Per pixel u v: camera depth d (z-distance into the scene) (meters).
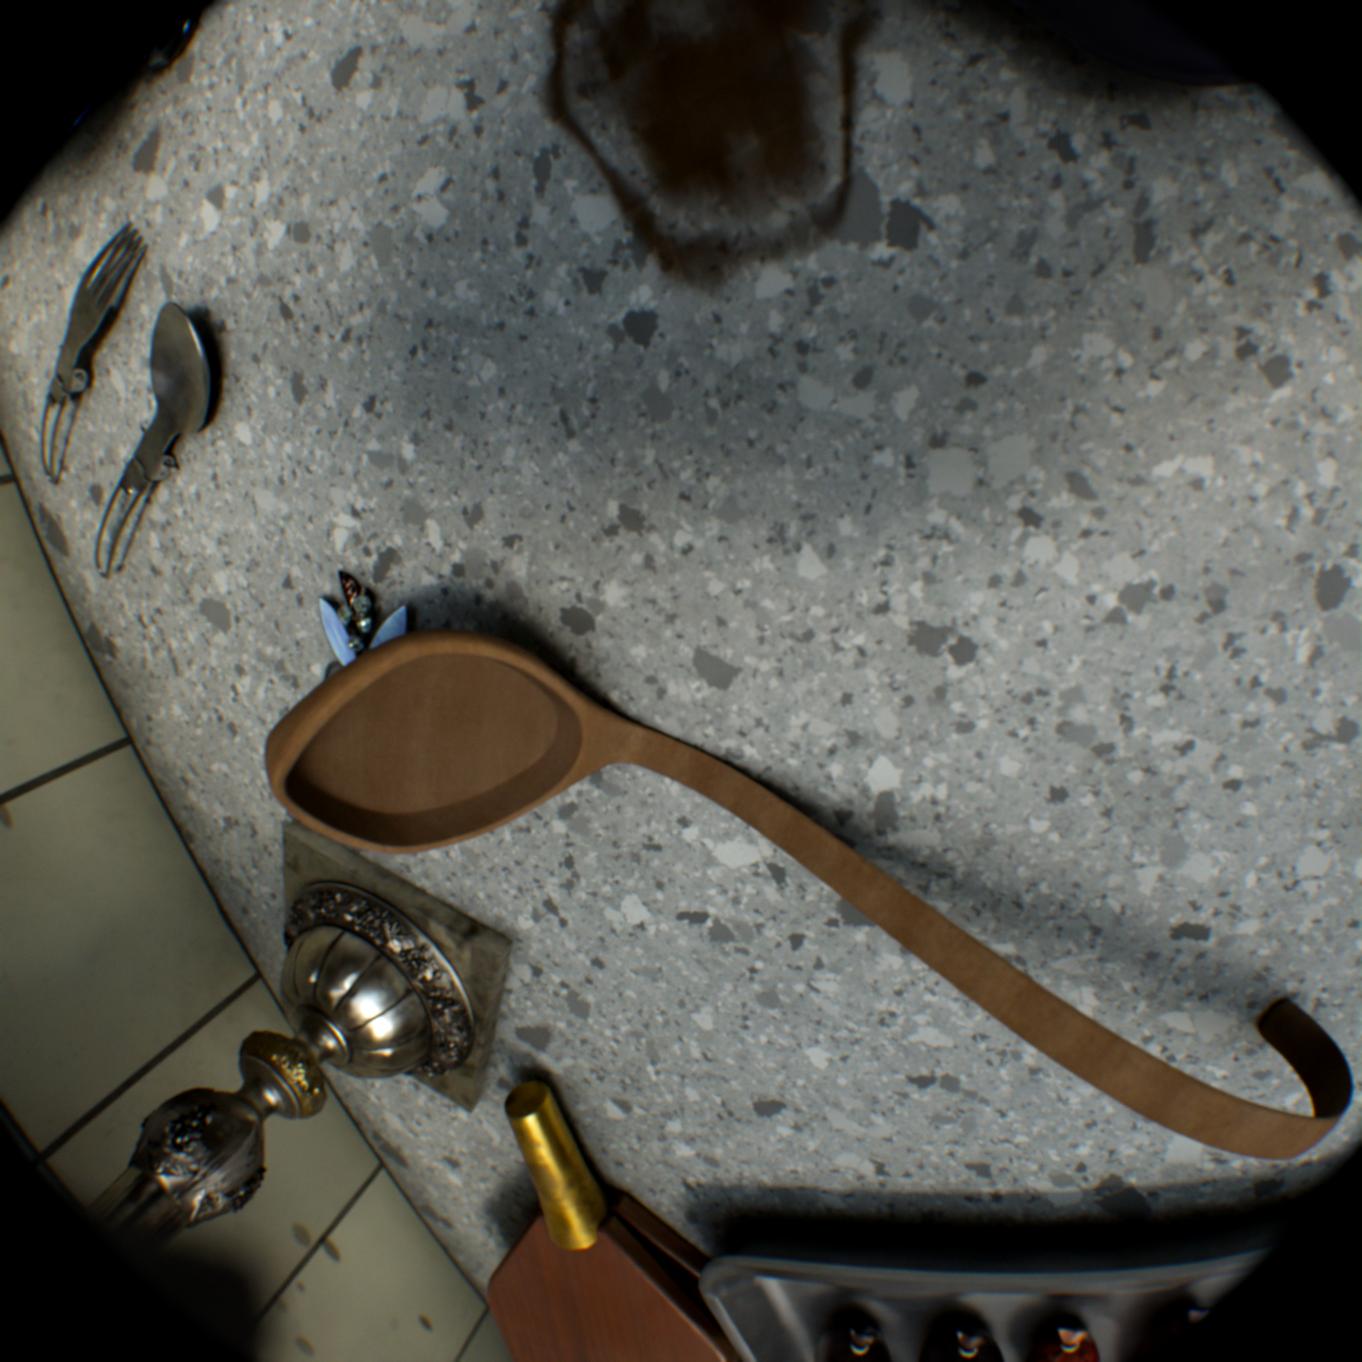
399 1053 0.293
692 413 0.197
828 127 0.161
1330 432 0.145
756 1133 0.287
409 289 0.214
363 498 0.247
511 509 0.227
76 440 0.296
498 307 0.206
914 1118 0.255
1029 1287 0.227
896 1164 0.266
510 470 0.223
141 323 0.258
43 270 0.271
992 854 0.210
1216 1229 0.221
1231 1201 0.220
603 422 0.207
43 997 0.285
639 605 0.223
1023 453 0.172
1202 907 0.192
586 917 0.277
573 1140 0.317
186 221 0.235
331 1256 0.367
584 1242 0.312
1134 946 0.203
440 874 0.299
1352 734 0.163
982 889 0.214
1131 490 0.166
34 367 0.293
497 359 0.212
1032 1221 0.253
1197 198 0.140
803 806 0.227
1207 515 0.161
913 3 0.145
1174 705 0.178
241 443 0.259
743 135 0.168
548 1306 0.335
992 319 0.164
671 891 0.257
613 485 0.212
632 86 0.172
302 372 0.238
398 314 0.218
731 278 0.181
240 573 0.282
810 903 0.238
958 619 0.191
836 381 0.181
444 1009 0.298
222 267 0.236
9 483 0.319
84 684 0.338
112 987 0.314
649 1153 0.316
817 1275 0.262
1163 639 0.174
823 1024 0.254
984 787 0.204
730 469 0.199
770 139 0.166
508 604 0.240
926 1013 0.237
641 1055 0.294
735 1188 0.305
